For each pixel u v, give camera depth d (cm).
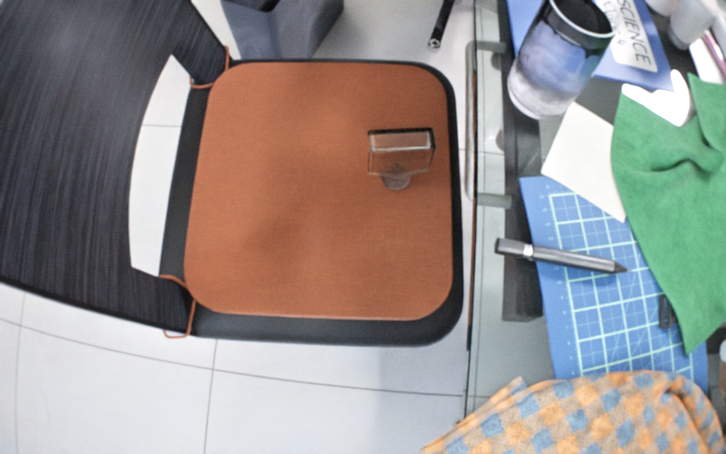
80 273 45.8
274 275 66.4
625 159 43.0
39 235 40.5
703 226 41.3
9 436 100.5
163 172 123.3
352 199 69.6
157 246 117.5
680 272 39.6
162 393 107.3
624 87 133.5
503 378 109.5
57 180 45.1
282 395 108.0
